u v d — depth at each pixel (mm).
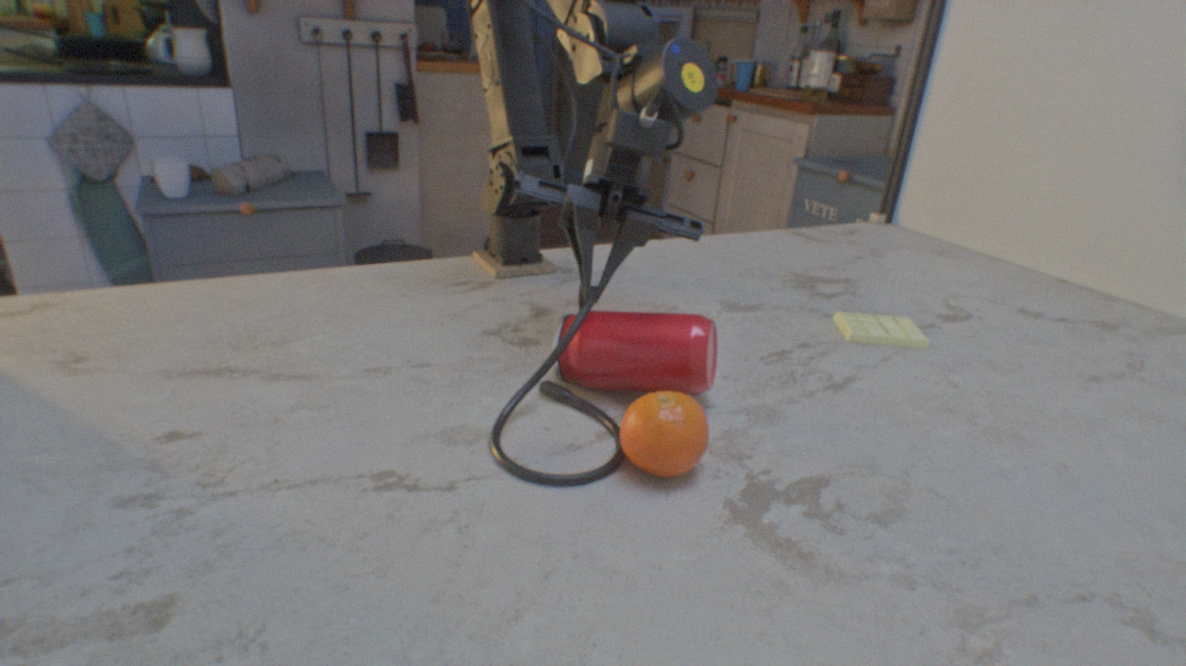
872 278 927
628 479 474
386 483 450
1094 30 909
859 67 2432
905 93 2437
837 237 1111
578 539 415
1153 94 862
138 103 2150
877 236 1136
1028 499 486
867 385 632
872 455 524
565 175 4855
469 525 419
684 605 373
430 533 410
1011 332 781
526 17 773
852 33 2597
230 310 681
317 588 365
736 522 440
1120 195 910
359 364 598
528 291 788
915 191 1177
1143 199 887
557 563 395
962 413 596
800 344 707
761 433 542
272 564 378
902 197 1201
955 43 1078
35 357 567
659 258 939
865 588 394
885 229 1184
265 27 2229
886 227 1198
